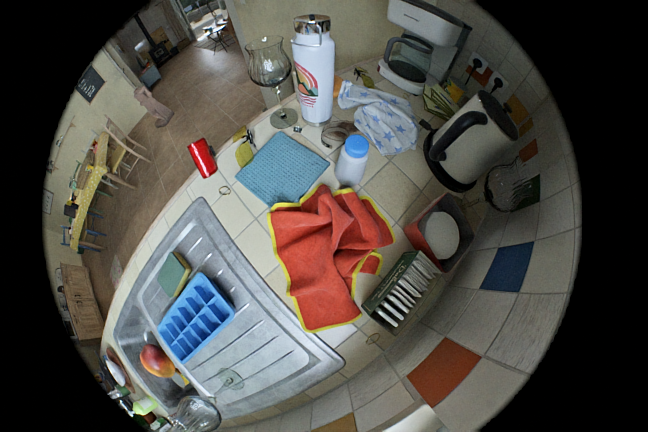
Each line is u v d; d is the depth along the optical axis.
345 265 0.290
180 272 0.312
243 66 1.798
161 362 0.283
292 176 0.364
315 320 0.309
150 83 1.961
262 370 0.288
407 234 0.322
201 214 0.366
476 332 0.141
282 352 0.301
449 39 0.178
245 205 0.368
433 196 0.351
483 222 0.320
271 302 0.320
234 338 0.310
